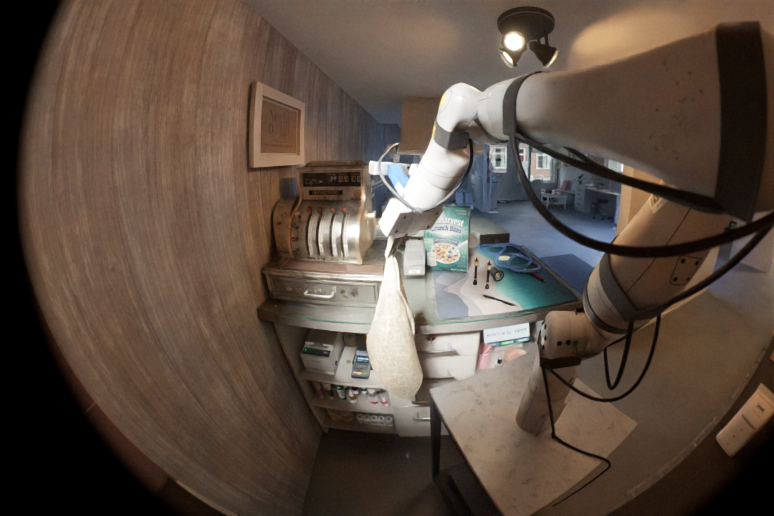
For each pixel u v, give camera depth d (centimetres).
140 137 23.9
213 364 35.9
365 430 81.7
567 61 106.8
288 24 69.6
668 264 12.9
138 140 23.5
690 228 11.6
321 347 83.6
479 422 37.9
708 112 5.4
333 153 156.6
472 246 201.6
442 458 73.0
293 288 71.2
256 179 71.5
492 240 216.0
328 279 71.8
